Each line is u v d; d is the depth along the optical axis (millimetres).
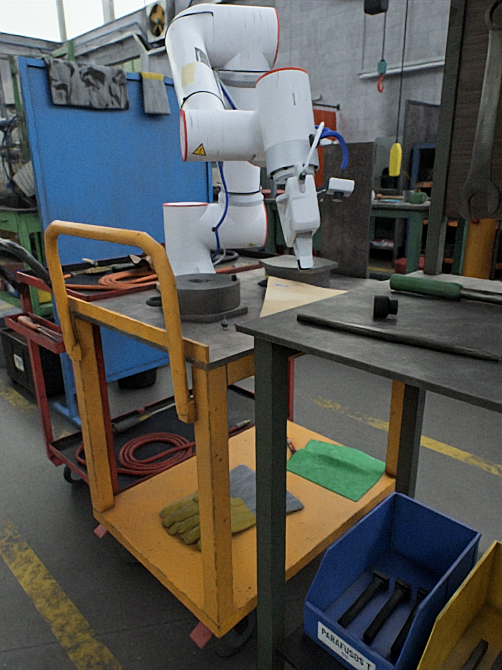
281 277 1279
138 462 1617
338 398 2465
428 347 650
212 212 1227
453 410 2326
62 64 1877
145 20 9167
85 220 2100
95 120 2036
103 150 2089
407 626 973
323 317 760
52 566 1431
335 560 1016
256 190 1223
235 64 1051
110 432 1357
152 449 1712
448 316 799
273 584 909
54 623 1249
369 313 822
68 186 2018
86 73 1945
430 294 912
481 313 813
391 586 1094
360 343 679
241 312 1096
